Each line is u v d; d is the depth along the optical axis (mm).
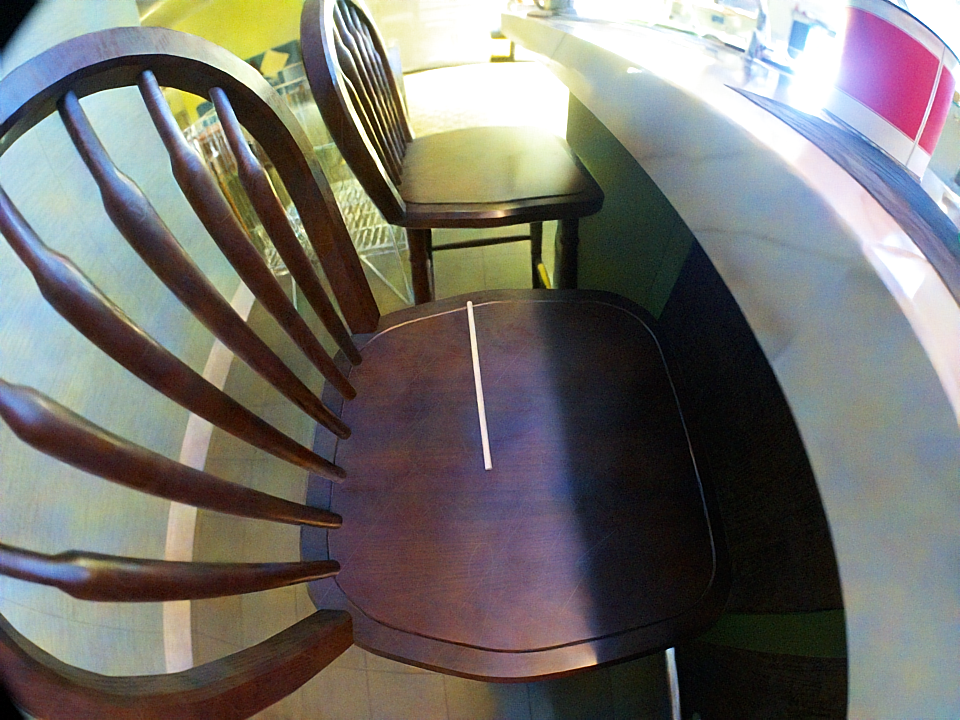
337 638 218
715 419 488
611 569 268
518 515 297
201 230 987
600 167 814
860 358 76
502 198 558
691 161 155
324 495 308
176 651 537
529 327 408
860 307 74
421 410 354
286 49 3246
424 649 235
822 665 194
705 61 248
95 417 520
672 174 177
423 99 2817
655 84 164
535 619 248
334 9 325
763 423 375
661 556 270
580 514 296
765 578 341
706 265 471
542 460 324
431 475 318
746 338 401
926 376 50
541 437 336
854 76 148
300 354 1190
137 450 114
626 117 215
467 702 625
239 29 2812
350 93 377
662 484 306
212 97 162
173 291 156
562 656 231
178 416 870
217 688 99
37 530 243
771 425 360
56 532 303
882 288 64
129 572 87
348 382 351
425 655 232
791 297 107
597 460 322
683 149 159
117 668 297
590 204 560
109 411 575
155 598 96
